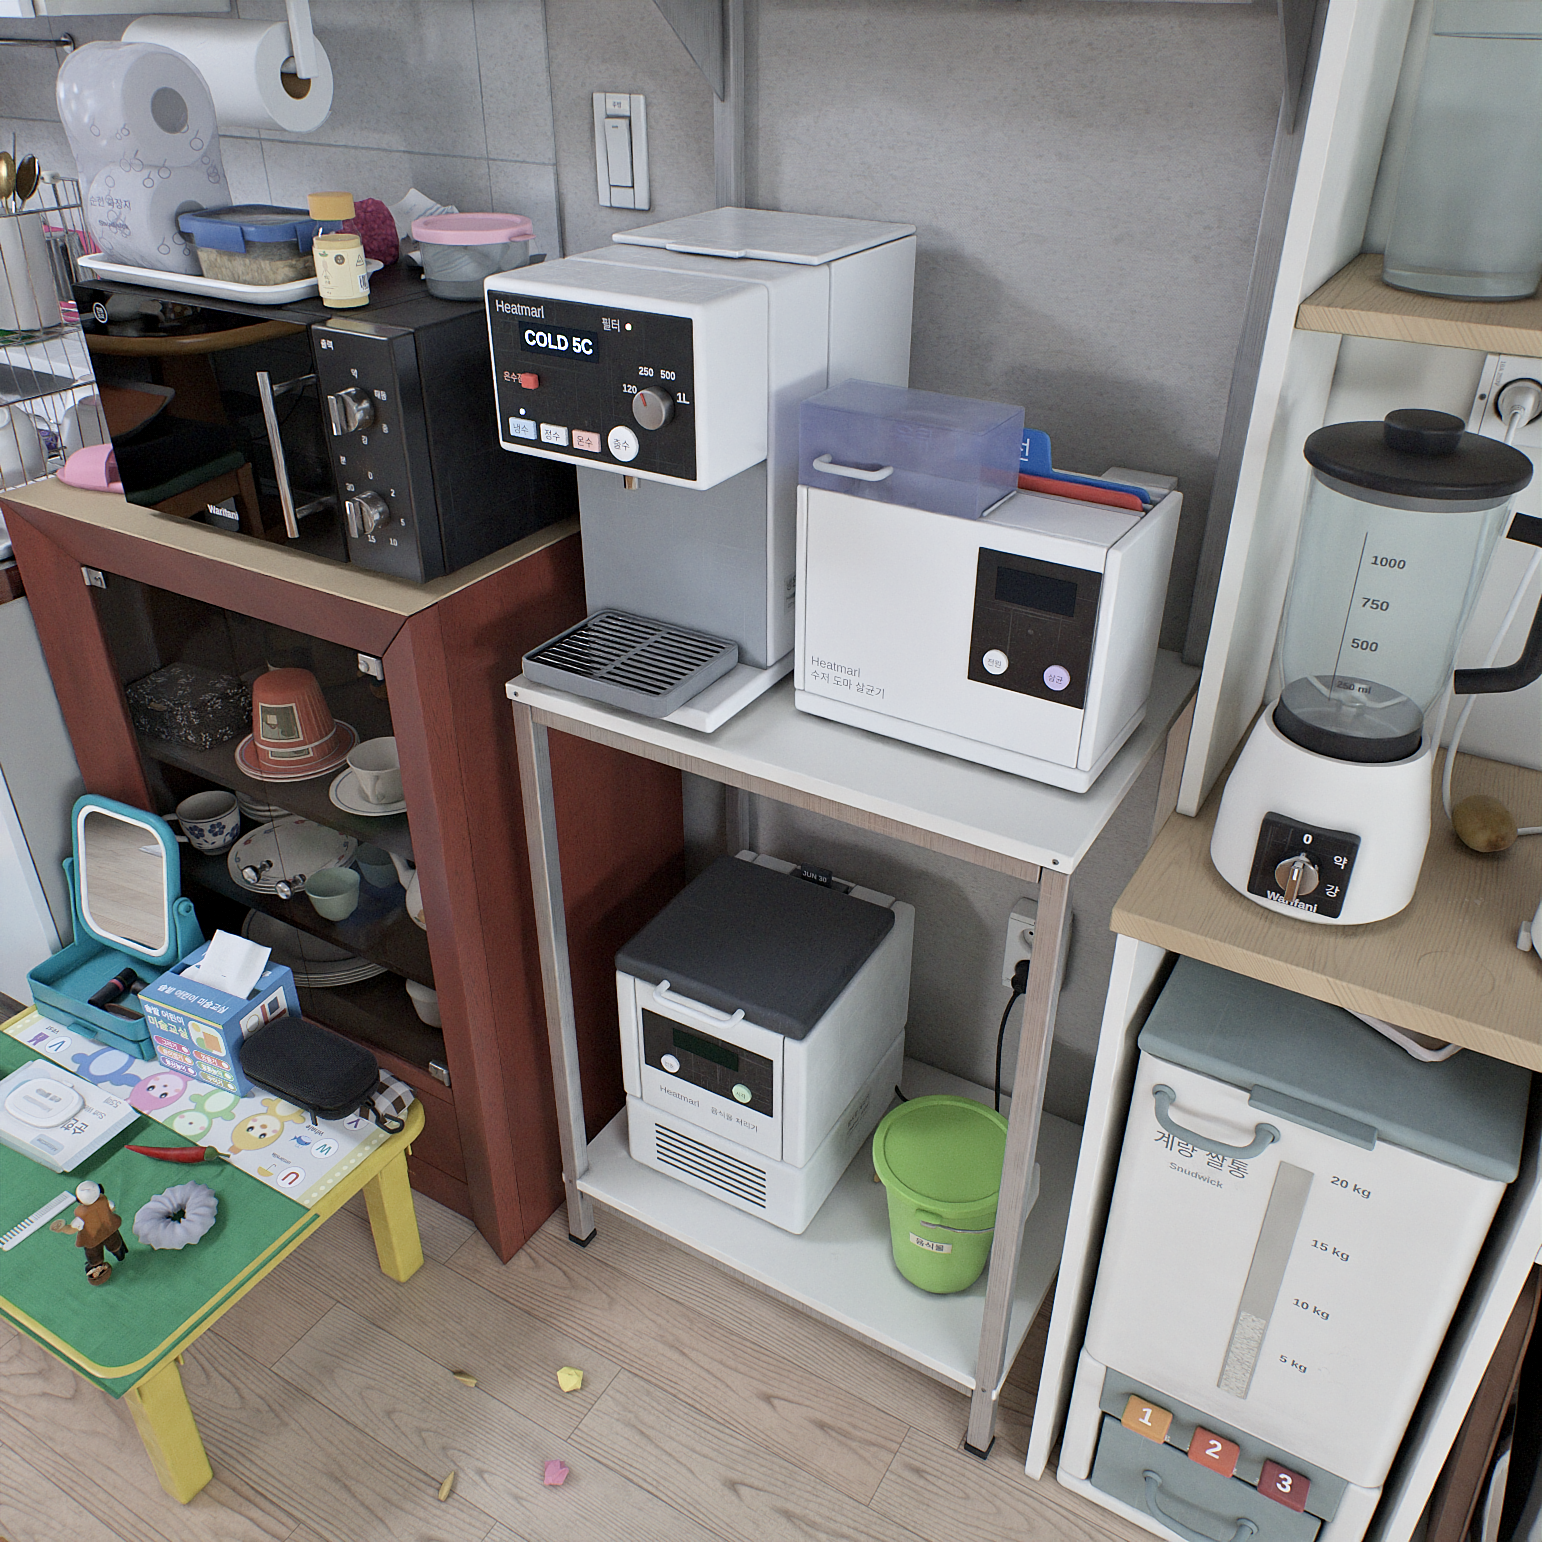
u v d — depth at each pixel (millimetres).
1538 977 1015
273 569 1369
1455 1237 1087
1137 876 1126
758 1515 1478
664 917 1612
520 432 1196
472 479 1311
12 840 1725
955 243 1374
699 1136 1634
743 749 1246
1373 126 1051
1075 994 1730
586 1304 1710
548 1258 1771
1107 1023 1168
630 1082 1655
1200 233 1250
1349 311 962
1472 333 928
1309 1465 1288
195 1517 1472
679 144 1484
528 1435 1557
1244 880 1080
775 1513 1480
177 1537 1453
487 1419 1574
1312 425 1188
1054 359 1374
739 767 1244
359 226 1413
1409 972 1019
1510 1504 1343
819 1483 1509
